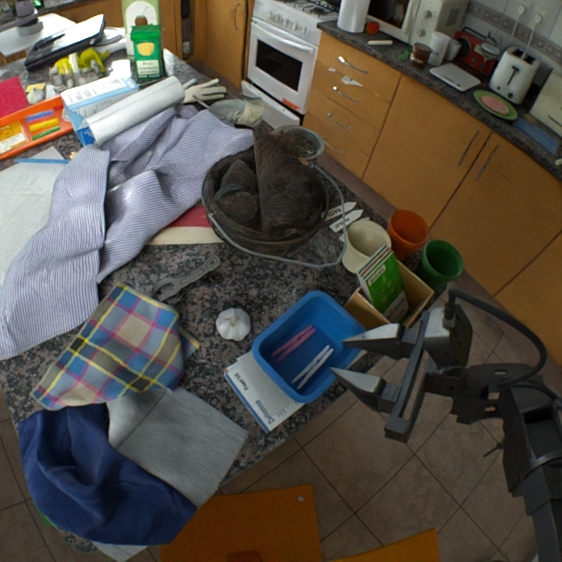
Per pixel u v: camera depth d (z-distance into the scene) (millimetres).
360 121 1628
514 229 1083
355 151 1738
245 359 482
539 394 198
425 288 483
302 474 995
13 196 714
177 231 634
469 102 1086
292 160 603
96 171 617
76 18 2006
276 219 529
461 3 1251
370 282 473
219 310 542
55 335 501
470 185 1216
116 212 609
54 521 307
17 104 978
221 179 635
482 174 1150
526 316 1103
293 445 1072
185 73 1079
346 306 515
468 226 1284
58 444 391
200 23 2514
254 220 572
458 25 1364
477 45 1242
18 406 425
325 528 845
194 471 368
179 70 1094
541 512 107
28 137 860
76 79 1029
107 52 1167
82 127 767
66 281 506
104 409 430
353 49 1479
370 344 377
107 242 568
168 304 548
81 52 1196
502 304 1211
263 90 2426
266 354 483
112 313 536
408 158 1458
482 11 1267
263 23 1935
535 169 938
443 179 1328
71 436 387
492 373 244
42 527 837
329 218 667
